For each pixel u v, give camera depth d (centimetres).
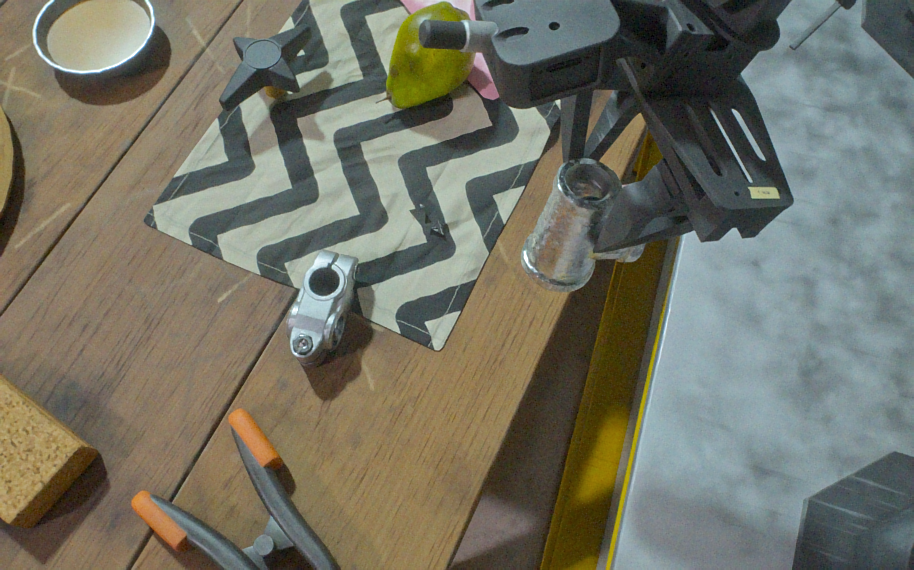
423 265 56.5
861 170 69.3
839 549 55.3
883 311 63.8
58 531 48.7
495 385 53.1
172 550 48.4
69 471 48.5
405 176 59.5
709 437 59.3
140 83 62.7
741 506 57.3
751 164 31.5
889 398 60.8
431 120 61.6
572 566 110.1
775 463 58.6
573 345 139.3
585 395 121.9
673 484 57.8
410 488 50.2
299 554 48.5
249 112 61.6
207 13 65.7
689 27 29.1
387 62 63.8
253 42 58.6
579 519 112.7
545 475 129.9
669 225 37.2
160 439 51.2
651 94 31.4
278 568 48.1
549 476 129.8
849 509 56.5
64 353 53.4
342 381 53.0
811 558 55.1
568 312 141.8
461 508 49.8
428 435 51.7
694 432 59.5
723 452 58.9
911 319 63.6
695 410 60.1
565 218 40.5
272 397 52.5
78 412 51.8
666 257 127.2
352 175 59.4
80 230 57.2
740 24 29.4
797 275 65.0
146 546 48.5
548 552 112.4
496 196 58.9
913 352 62.4
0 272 55.8
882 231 66.8
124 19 63.7
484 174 59.7
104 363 53.2
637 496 57.4
